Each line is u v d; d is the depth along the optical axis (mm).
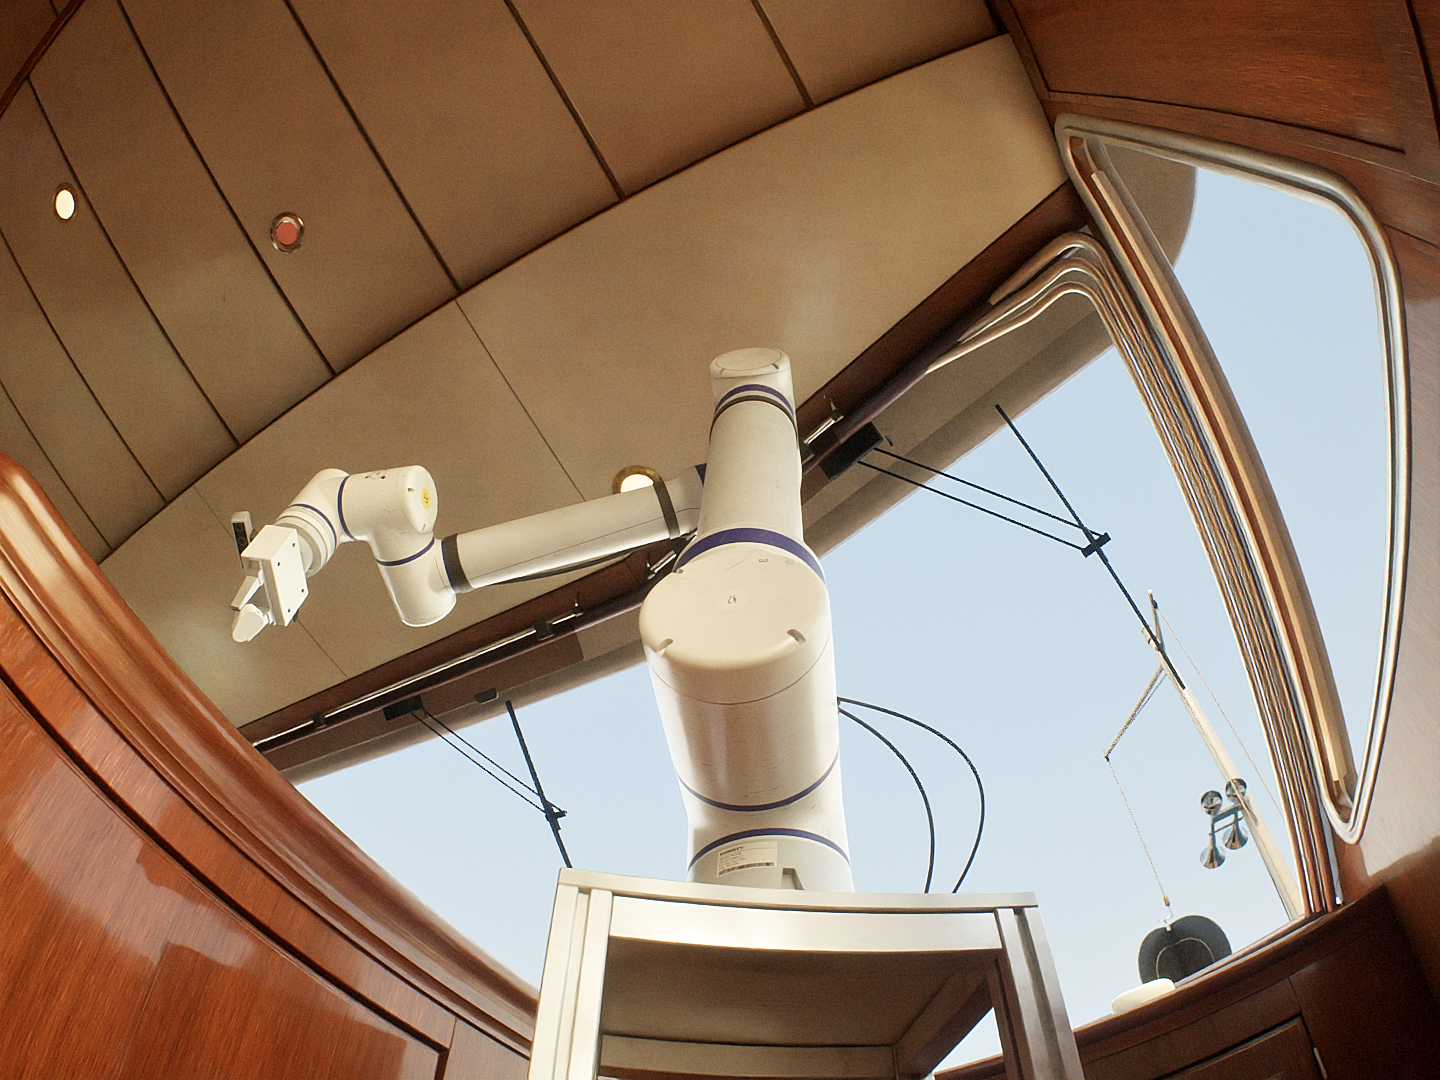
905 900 553
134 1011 393
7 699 412
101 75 1117
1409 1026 613
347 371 1440
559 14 1120
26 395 1523
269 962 540
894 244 1268
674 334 1379
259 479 1579
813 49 1137
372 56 1153
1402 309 477
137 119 1180
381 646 1811
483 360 1421
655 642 632
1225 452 1056
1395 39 322
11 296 1375
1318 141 487
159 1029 405
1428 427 500
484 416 1482
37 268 1342
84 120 1166
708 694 618
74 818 430
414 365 1430
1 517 449
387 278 1380
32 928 349
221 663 1900
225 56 1130
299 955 582
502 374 1438
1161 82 710
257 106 1190
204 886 525
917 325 1335
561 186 1283
